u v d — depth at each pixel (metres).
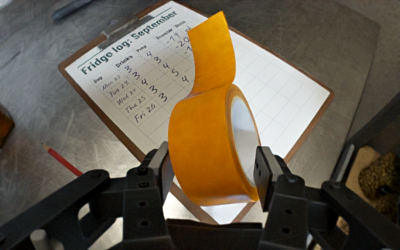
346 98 0.271
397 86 0.436
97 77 0.289
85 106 0.272
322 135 0.246
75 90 0.285
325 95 0.269
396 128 0.508
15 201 0.212
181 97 0.270
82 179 0.089
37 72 0.306
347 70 0.295
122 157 0.238
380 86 0.471
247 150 0.164
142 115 0.259
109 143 0.247
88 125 0.258
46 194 0.217
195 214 0.206
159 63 0.297
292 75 0.285
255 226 0.069
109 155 0.240
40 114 0.268
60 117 0.265
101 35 0.334
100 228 0.089
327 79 0.286
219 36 0.173
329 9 0.373
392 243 0.052
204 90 0.150
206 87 0.155
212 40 0.175
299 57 0.306
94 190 0.084
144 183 0.088
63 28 0.356
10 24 0.347
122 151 0.242
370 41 0.331
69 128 0.257
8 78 0.304
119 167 0.233
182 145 0.119
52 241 0.063
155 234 0.056
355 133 0.630
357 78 0.288
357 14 0.371
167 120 0.255
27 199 0.214
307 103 0.263
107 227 0.093
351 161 0.724
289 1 0.380
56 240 0.064
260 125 0.250
